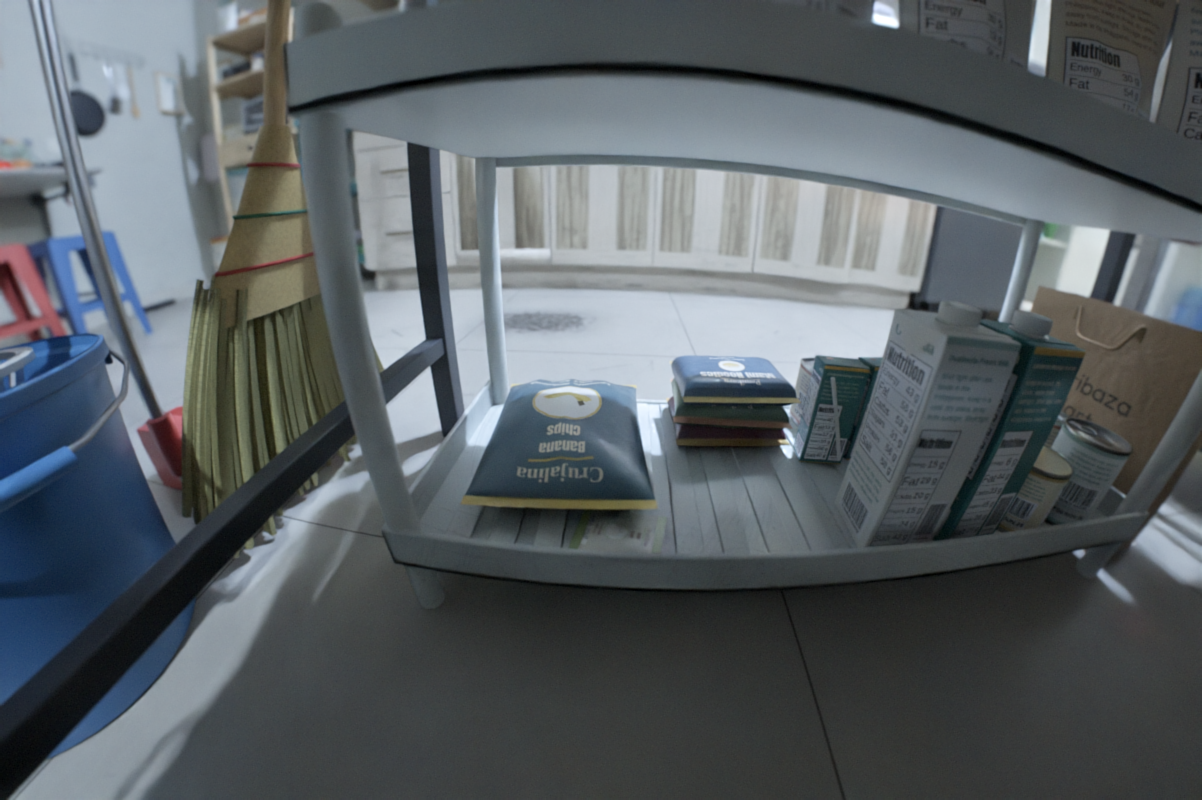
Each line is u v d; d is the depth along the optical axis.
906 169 0.287
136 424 0.555
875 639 0.288
